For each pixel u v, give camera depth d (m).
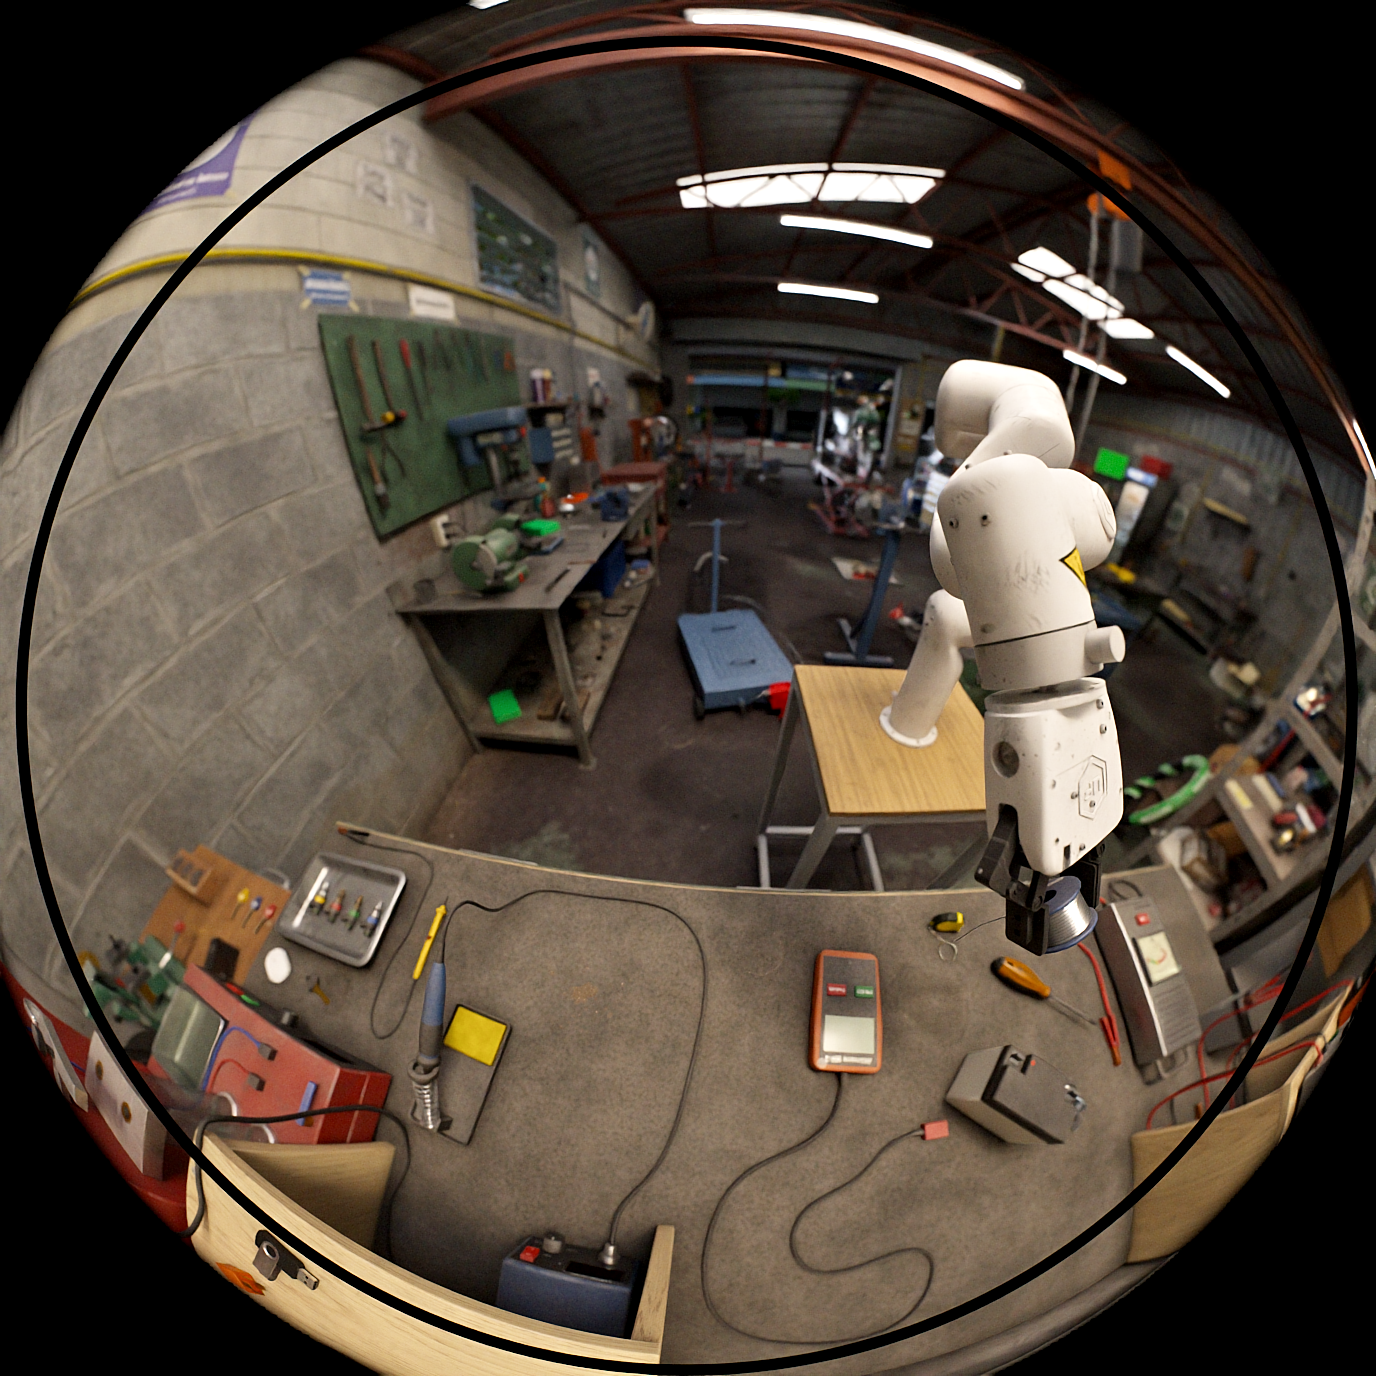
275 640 0.808
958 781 0.657
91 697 0.326
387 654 1.267
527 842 1.513
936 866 1.393
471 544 1.133
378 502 1.079
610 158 1.331
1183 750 1.754
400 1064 0.335
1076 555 0.157
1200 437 2.457
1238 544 2.288
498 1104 0.321
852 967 0.430
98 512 0.277
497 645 2.061
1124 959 0.350
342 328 0.714
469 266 1.155
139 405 0.282
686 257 3.221
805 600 3.162
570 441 2.322
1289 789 0.578
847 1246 0.199
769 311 4.643
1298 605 1.544
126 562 0.374
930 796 0.635
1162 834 0.920
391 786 1.311
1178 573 3.298
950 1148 0.263
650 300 4.380
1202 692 2.276
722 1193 0.260
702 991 0.438
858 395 3.775
